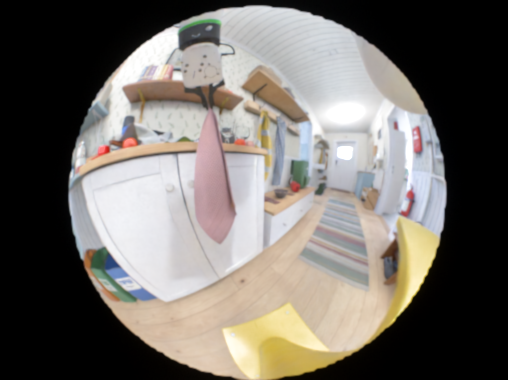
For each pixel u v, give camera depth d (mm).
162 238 232
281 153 925
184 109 390
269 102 827
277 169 1024
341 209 1462
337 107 1271
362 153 2143
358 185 1976
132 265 122
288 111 990
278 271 574
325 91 944
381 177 1053
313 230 1017
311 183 2494
